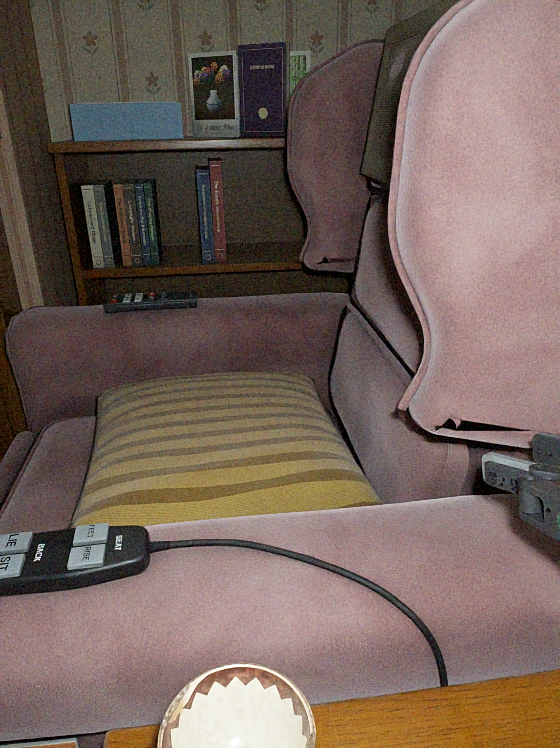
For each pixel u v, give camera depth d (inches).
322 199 34.72
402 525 18.02
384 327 28.60
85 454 32.69
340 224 35.67
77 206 46.28
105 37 47.85
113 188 45.03
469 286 14.86
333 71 31.85
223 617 15.15
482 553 16.85
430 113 13.32
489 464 13.74
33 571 15.47
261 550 16.84
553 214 13.92
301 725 10.24
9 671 14.17
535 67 12.49
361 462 29.46
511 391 16.20
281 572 16.19
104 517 23.19
